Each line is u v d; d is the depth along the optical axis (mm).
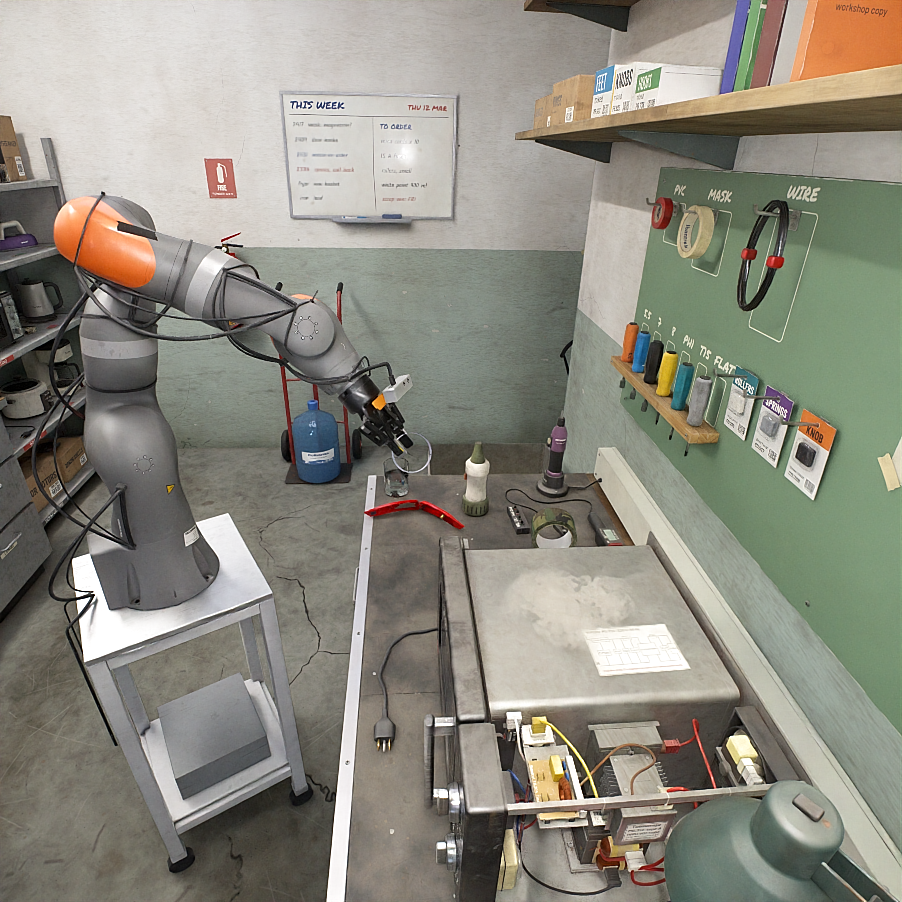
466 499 1533
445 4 2692
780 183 896
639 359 1374
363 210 3111
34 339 2758
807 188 834
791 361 883
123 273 941
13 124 2791
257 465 3567
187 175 2972
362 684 1044
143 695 2037
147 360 1076
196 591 1280
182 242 976
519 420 3821
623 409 1627
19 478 2366
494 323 3486
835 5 515
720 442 1093
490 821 577
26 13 2575
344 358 1053
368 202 3093
